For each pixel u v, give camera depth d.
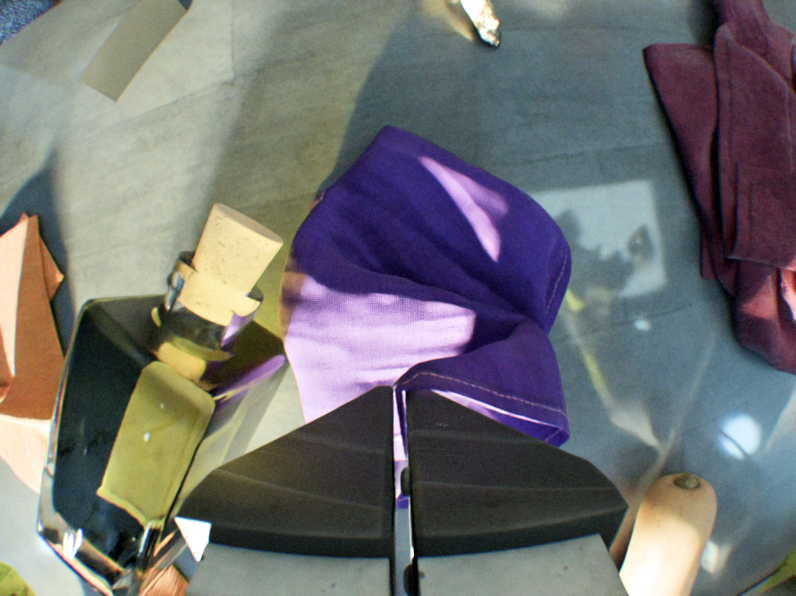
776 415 0.181
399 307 0.158
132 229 0.183
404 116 0.180
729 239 0.160
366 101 0.180
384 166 0.164
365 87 0.180
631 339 0.181
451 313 0.163
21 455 0.184
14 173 0.183
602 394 0.182
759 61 0.144
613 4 0.177
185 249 0.183
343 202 0.169
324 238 0.168
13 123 0.182
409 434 0.067
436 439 0.063
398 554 0.185
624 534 0.183
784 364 0.163
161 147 0.182
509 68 0.179
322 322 0.155
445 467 0.052
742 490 0.182
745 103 0.153
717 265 0.174
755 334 0.162
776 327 0.154
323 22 0.179
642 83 0.178
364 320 0.157
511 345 0.138
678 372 0.181
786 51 0.149
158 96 0.181
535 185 0.180
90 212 0.183
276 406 0.184
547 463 0.050
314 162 0.181
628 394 0.182
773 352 0.158
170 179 0.182
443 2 0.178
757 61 0.144
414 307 0.159
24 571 0.191
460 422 0.070
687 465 0.182
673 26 0.176
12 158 0.183
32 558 0.190
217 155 0.181
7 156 0.183
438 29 0.179
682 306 0.180
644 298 0.181
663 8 0.176
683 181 0.179
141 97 0.181
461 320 0.164
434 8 0.178
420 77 0.180
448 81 0.179
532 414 0.114
